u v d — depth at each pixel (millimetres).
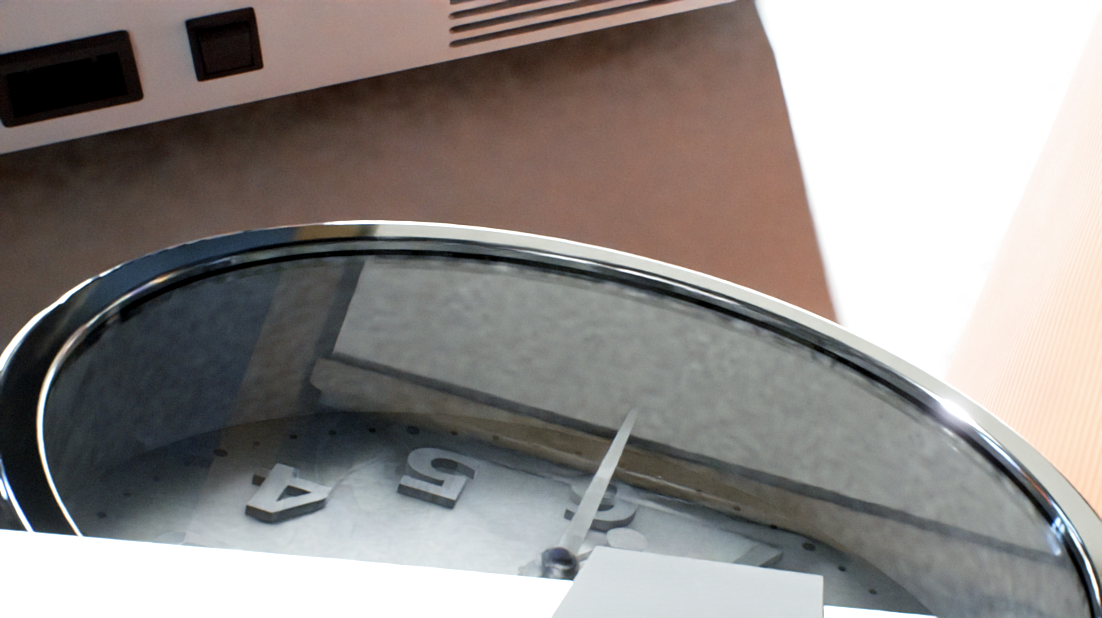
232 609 73
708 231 516
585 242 514
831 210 520
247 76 509
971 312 508
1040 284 445
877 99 535
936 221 519
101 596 73
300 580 77
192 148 523
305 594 76
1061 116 506
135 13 478
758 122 531
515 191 520
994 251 516
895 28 545
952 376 476
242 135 525
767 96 535
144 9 478
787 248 514
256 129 526
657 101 533
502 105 531
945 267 513
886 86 537
